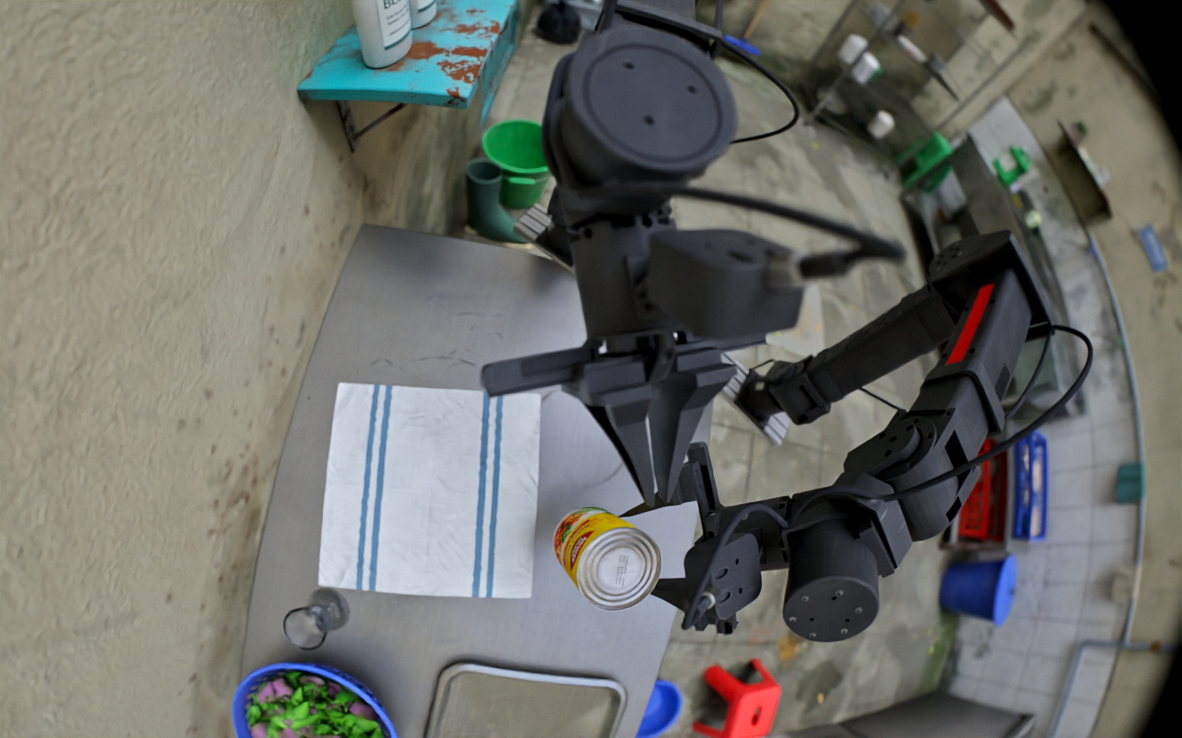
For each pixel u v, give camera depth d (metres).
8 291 0.132
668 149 0.110
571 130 0.125
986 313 0.147
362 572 0.508
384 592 0.504
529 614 0.502
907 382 1.415
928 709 0.859
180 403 0.333
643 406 0.184
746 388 0.549
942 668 1.054
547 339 0.583
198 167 0.267
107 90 0.146
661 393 0.217
